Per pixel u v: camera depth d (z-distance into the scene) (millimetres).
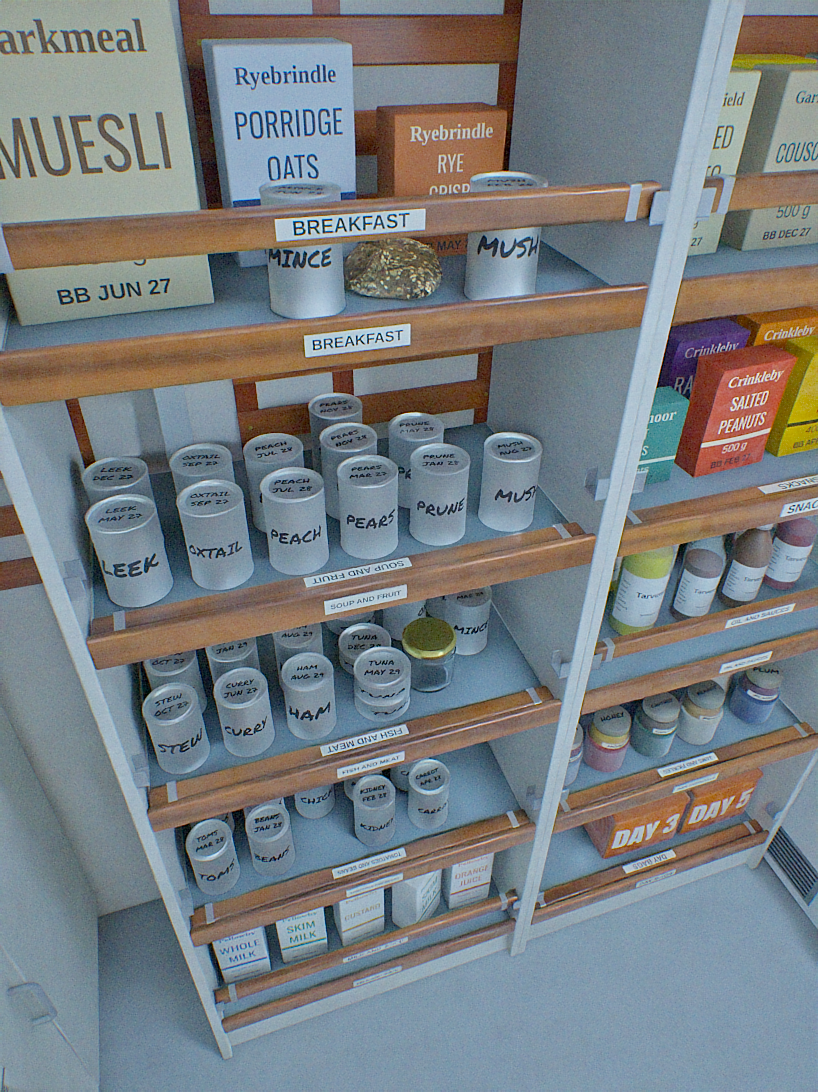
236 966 1473
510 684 1212
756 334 1155
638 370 821
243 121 764
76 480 959
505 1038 1561
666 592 1395
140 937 1708
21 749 1339
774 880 1840
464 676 1224
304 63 754
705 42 636
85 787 1476
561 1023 1585
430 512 944
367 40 880
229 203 816
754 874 1851
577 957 1690
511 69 954
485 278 755
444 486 919
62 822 1514
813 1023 1593
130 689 1080
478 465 1129
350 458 933
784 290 821
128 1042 1543
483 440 1187
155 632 818
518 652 1268
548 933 1731
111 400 1041
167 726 1006
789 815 1734
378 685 1113
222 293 781
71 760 1421
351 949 1448
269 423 1131
